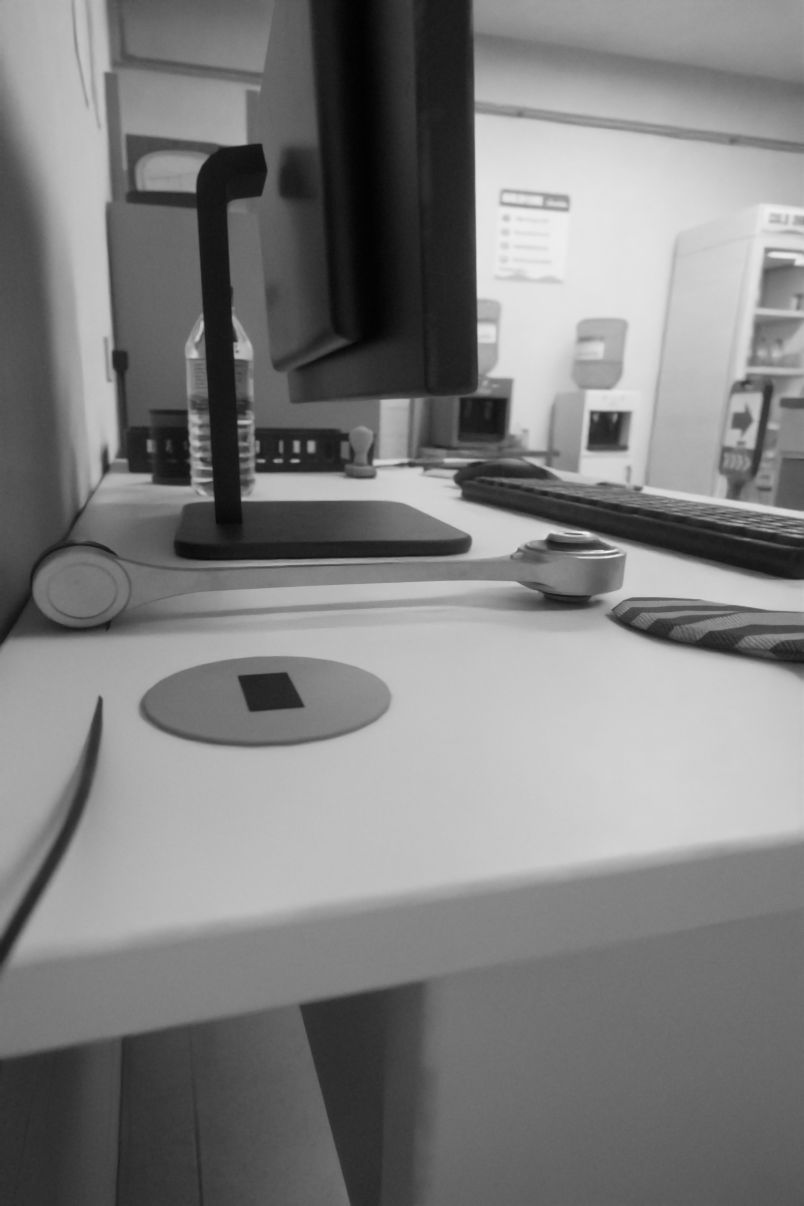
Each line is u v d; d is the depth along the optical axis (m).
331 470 1.125
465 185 0.283
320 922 0.142
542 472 0.928
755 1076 0.254
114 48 3.383
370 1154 0.386
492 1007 0.214
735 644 0.297
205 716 0.224
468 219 0.287
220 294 0.496
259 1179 0.755
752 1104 0.258
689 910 0.167
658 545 0.540
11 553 0.355
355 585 0.404
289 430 1.337
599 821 0.174
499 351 4.233
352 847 0.162
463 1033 0.214
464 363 0.302
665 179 4.205
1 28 0.416
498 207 4.013
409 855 0.159
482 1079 0.221
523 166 3.987
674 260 4.352
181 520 0.554
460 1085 0.219
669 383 4.400
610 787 0.190
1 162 0.391
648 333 4.436
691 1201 0.265
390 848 0.162
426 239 0.287
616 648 0.303
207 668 0.266
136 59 3.360
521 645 0.305
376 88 0.324
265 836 0.165
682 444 4.323
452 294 0.293
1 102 0.402
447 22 0.267
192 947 0.136
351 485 0.942
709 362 4.080
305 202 0.403
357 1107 0.409
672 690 0.258
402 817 0.174
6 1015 0.131
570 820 0.174
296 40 0.373
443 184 0.281
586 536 0.368
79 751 0.204
